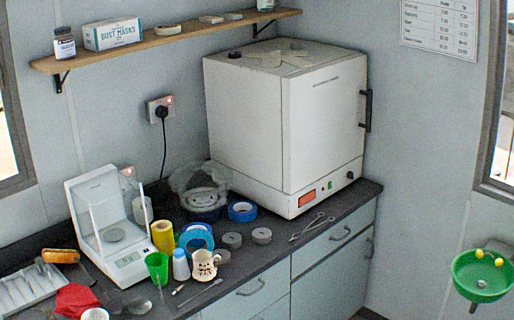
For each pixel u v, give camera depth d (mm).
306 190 1988
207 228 1914
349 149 2118
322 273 2120
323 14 2165
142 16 1883
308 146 1907
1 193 1676
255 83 1854
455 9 1648
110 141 1958
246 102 1930
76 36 1715
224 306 1716
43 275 1708
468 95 1748
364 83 2055
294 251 1854
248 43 2312
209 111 2136
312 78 1804
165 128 2131
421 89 1912
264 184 2018
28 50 1599
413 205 2132
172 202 2174
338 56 1968
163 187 2185
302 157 1901
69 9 1659
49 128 1751
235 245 1833
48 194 1824
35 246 1811
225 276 1701
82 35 1731
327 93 1893
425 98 1911
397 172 2147
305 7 2229
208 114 2149
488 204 1816
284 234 1914
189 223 2017
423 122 1957
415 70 1903
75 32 1707
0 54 1542
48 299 1591
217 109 2088
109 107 1908
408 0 1795
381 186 2202
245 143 2021
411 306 2316
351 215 2137
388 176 2194
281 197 1960
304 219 2001
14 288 1630
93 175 1761
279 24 2392
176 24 1835
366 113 2176
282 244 1856
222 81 2000
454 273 1674
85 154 1894
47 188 1814
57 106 1749
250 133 1975
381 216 2301
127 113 1975
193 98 2187
